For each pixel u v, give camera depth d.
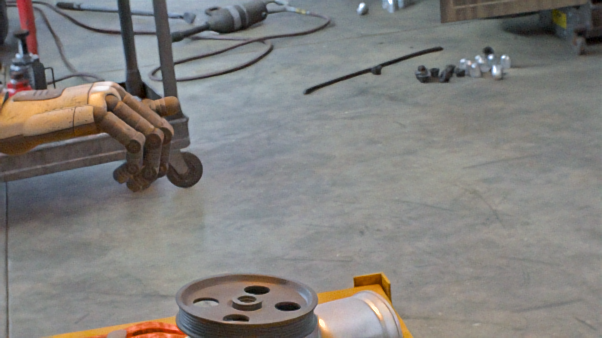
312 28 7.134
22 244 4.775
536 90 5.855
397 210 4.739
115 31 7.513
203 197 5.036
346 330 1.465
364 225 4.642
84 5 8.086
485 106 5.718
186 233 4.726
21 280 4.483
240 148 5.513
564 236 4.399
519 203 4.694
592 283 4.061
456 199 4.782
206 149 5.542
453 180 4.956
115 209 5.007
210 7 7.410
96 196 5.153
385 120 5.671
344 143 5.450
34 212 5.057
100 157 4.978
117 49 7.193
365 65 6.465
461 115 5.638
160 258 4.544
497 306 3.979
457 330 3.862
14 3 8.409
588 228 4.440
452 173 5.023
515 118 5.537
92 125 1.220
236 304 1.413
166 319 1.734
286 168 5.242
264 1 7.476
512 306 3.970
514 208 4.656
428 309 4.003
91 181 5.315
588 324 3.821
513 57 6.355
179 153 5.095
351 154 5.321
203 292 1.450
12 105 1.238
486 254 4.326
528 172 4.960
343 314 1.477
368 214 4.730
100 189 5.221
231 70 6.568
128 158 1.234
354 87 6.150
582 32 6.271
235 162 5.362
